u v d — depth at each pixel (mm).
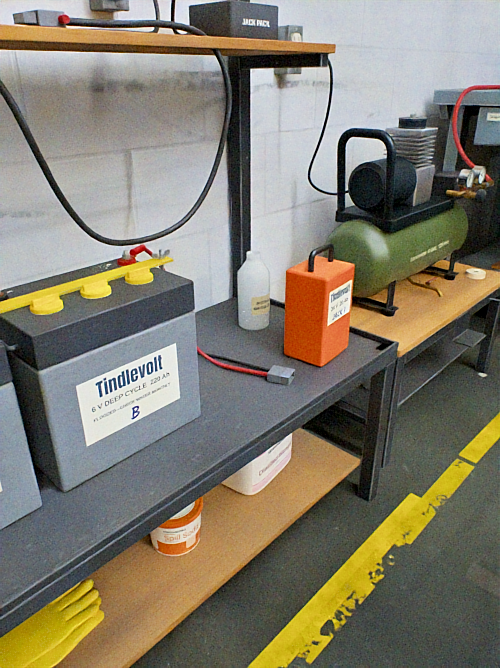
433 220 1486
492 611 1029
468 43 1936
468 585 1081
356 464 1255
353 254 1329
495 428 1559
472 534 1201
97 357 705
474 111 1959
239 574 1109
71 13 890
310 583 1088
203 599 937
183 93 1101
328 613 1027
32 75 874
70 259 1028
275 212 1433
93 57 940
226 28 893
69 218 1000
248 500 1143
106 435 758
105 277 790
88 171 999
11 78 853
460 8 1818
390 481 1359
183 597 931
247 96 1169
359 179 1344
